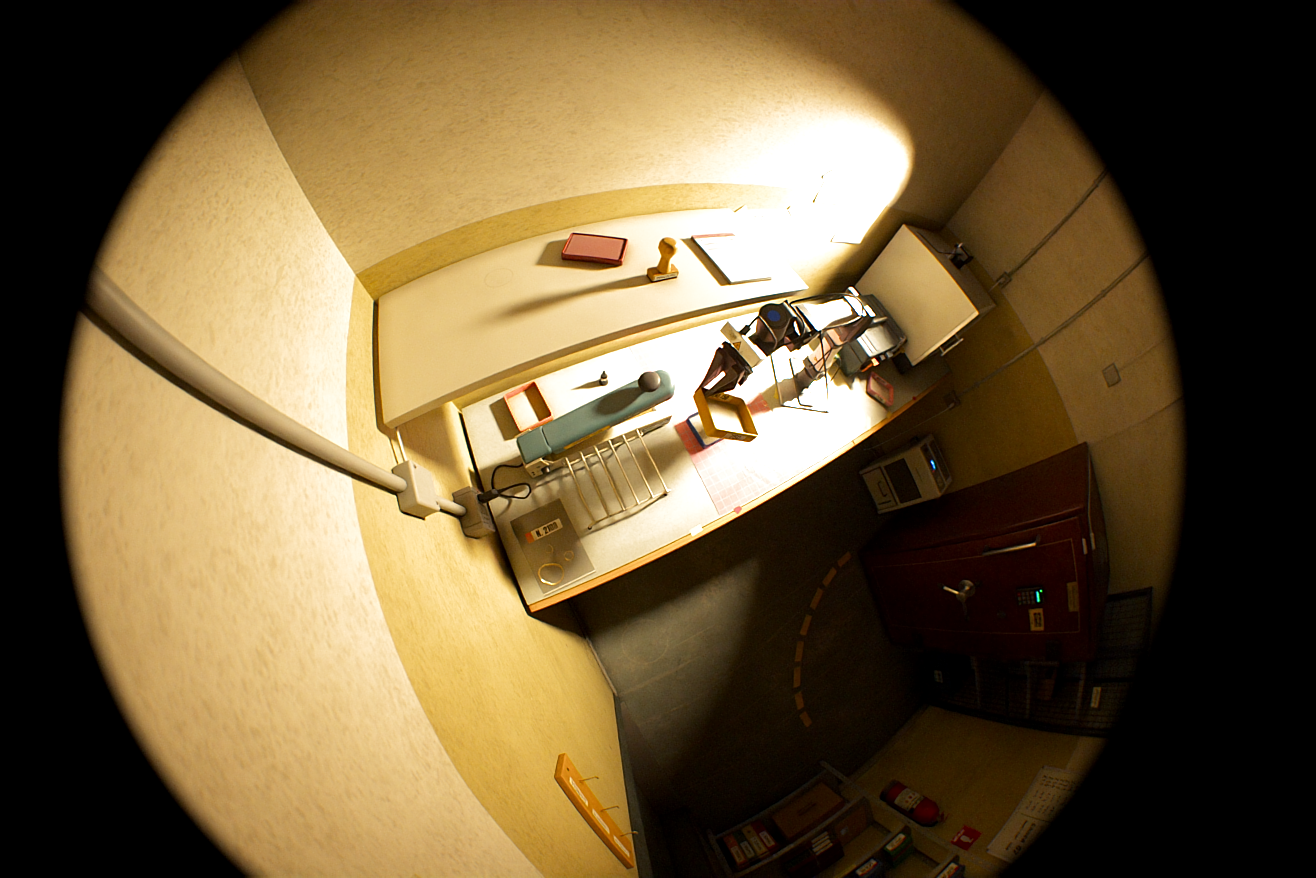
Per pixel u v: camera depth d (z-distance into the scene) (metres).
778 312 0.498
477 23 0.127
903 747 1.140
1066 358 0.502
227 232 0.097
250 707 0.064
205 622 0.062
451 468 0.675
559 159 0.391
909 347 1.028
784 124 0.398
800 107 0.353
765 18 0.163
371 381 0.402
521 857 0.162
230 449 0.122
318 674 0.133
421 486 0.407
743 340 0.499
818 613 1.627
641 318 0.466
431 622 0.332
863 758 1.262
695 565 1.686
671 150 0.434
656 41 0.216
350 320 0.362
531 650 0.646
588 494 0.861
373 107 0.172
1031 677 0.532
